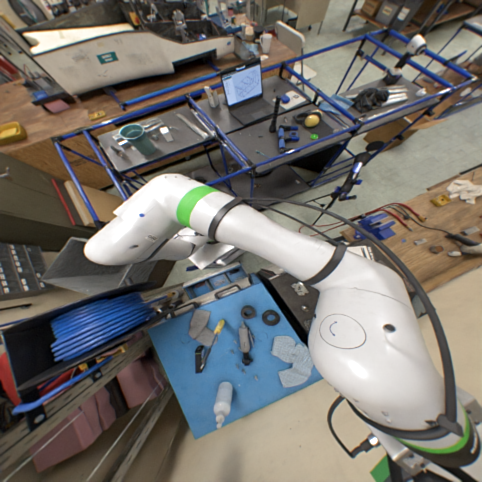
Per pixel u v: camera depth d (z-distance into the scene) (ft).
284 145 3.377
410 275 0.391
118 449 2.380
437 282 2.758
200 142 3.597
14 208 3.297
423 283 2.907
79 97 4.496
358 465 1.201
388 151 6.890
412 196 6.285
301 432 1.568
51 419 1.191
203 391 2.012
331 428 0.615
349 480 1.151
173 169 6.911
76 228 4.376
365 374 0.371
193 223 0.875
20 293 3.348
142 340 2.300
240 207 0.829
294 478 1.282
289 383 1.992
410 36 8.955
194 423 1.927
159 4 3.972
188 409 1.966
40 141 4.130
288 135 3.579
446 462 0.445
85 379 1.499
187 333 2.195
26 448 1.035
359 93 3.639
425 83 7.045
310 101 3.903
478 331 1.762
